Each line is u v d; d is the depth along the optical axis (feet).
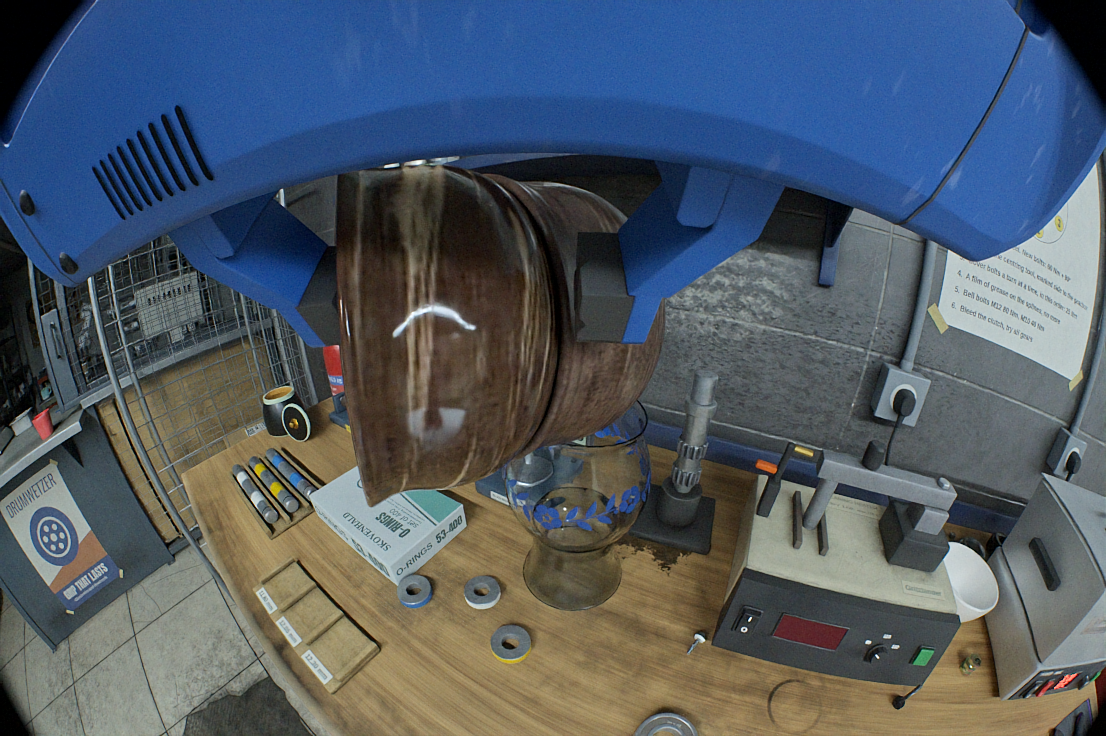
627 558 1.523
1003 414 1.077
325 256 0.217
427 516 1.534
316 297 0.200
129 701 1.314
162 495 2.096
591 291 0.203
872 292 1.395
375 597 1.270
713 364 2.019
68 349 1.869
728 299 1.832
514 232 0.238
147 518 3.329
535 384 0.265
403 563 1.336
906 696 0.629
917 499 0.895
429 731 0.814
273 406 2.218
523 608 1.290
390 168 0.237
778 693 0.875
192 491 1.642
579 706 0.931
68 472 1.964
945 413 1.331
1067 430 0.713
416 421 0.224
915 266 1.206
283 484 1.778
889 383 1.391
